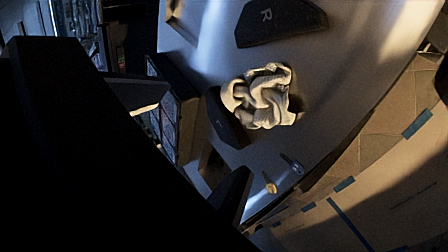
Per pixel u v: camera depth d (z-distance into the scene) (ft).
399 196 2.522
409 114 2.148
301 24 0.567
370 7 0.417
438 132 1.757
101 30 6.808
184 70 1.588
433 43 0.354
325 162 1.443
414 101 2.023
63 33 24.611
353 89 0.581
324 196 4.141
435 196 1.875
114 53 8.210
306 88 0.747
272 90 0.844
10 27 7.325
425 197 2.052
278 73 0.808
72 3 21.546
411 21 0.330
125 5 6.769
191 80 1.544
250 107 1.035
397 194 2.556
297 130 0.861
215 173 2.206
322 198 4.208
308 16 0.533
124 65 8.977
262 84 0.811
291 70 0.775
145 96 0.310
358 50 0.515
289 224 5.584
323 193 4.145
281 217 5.839
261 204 1.324
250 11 0.715
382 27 0.415
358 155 3.158
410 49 0.368
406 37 0.364
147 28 8.362
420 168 2.114
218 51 1.130
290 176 0.994
